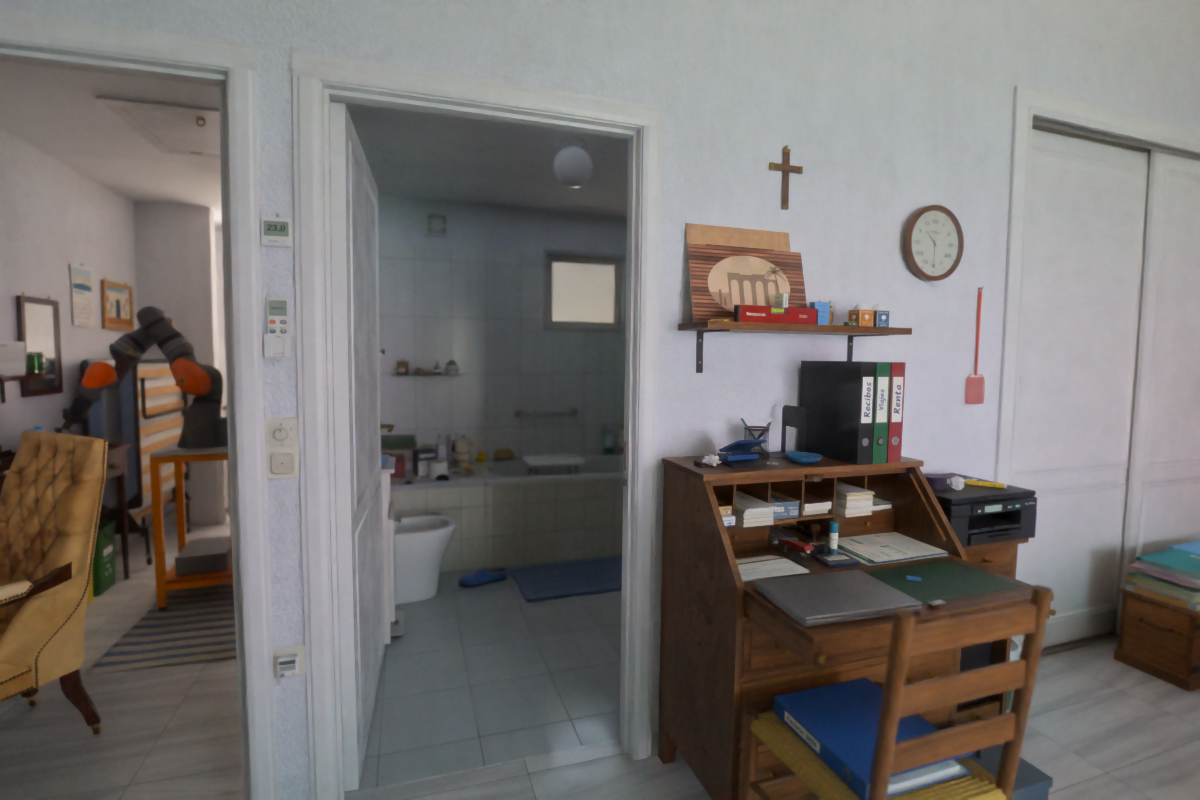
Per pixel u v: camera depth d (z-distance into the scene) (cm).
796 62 195.2
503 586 336.5
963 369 228.6
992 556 197.8
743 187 192.0
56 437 200.6
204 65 141.8
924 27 211.4
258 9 144.9
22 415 291.2
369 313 217.5
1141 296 270.1
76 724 203.7
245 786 165.7
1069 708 221.0
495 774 184.7
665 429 188.9
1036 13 228.8
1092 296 260.0
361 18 152.5
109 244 380.3
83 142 294.5
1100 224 258.7
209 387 309.5
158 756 188.8
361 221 196.2
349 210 170.3
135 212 415.1
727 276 187.7
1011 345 234.0
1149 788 178.3
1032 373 250.8
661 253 184.3
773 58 192.3
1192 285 277.5
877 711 138.4
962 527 183.1
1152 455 276.1
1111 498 274.1
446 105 163.5
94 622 281.4
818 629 125.4
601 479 384.3
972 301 227.7
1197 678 232.3
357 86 153.2
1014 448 238.8
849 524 188.6
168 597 309.9
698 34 183.2
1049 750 196.9
